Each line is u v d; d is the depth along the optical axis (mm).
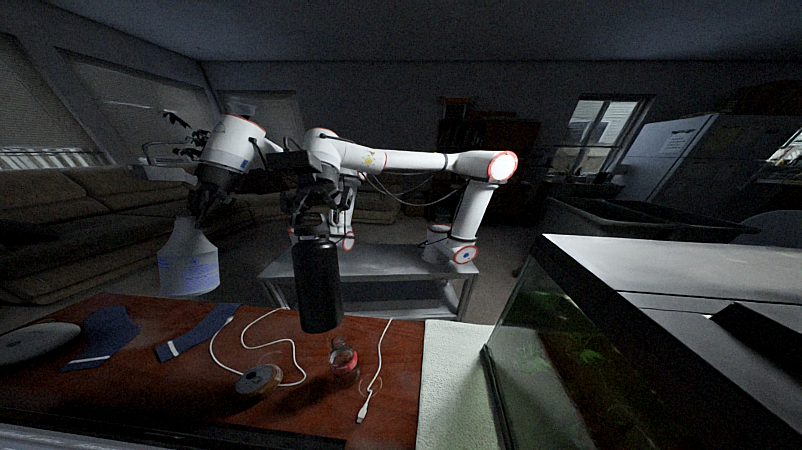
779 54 1962
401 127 2758
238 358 452
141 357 447
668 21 1543
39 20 1533
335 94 2613
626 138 2644
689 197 2240
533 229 2651
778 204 2331
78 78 1746
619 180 2717
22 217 1346
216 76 2624
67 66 1666
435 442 328
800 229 1428
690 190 2195
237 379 411
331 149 431
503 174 618
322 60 2416
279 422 349
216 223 2012
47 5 1558
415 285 1154
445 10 1499
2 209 1303
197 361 443
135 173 336
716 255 235
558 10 1463
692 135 1987
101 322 524
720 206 2397
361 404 377
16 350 427
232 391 391
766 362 111
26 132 1548
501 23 1628
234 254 1811
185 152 2324
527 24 1630
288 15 1612
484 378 425
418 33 1802
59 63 1630
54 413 343
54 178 1468
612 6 1408
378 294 1072
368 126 2790
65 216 1496
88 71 1789
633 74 2237
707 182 2136
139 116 2121
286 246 1987
